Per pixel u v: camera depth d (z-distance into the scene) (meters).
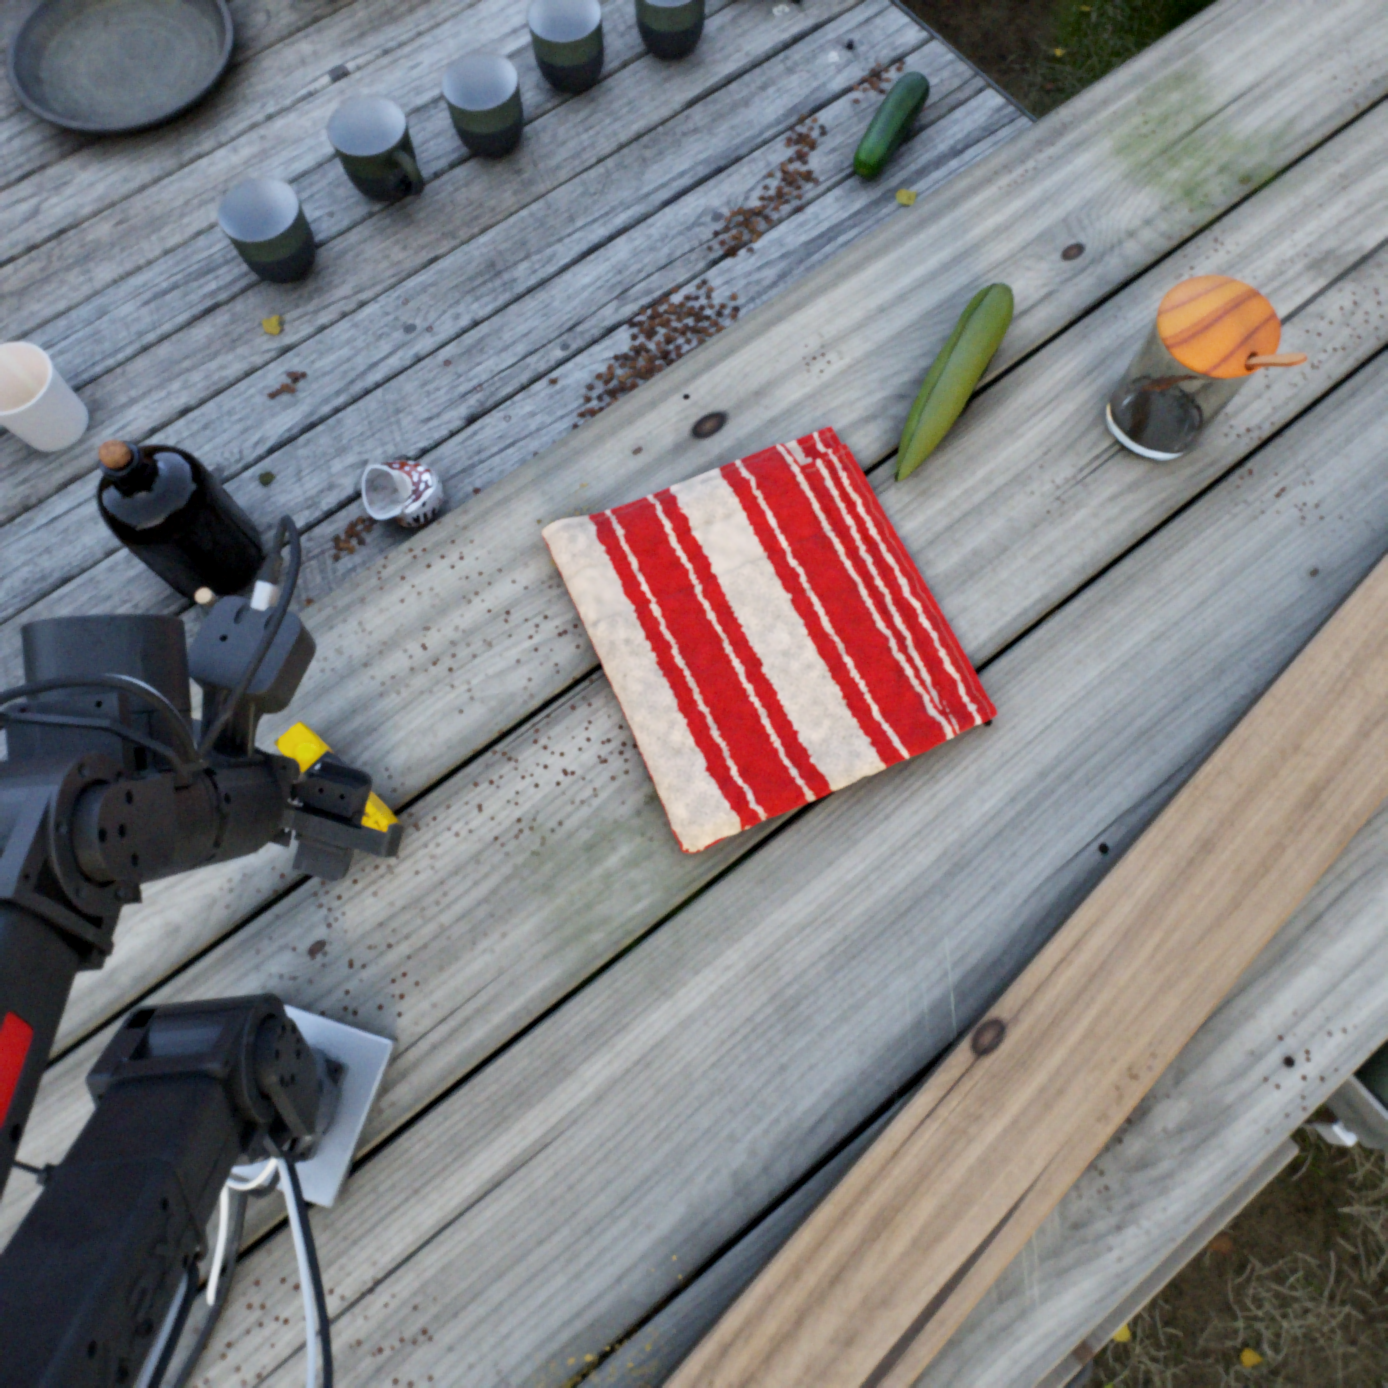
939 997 0.632
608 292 1.246
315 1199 0.587
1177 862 0.632
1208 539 0.730
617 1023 0.629
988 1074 0.594
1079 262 0.806
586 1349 0.574
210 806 0.475
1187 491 0.742
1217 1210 0.629
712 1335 0.553
